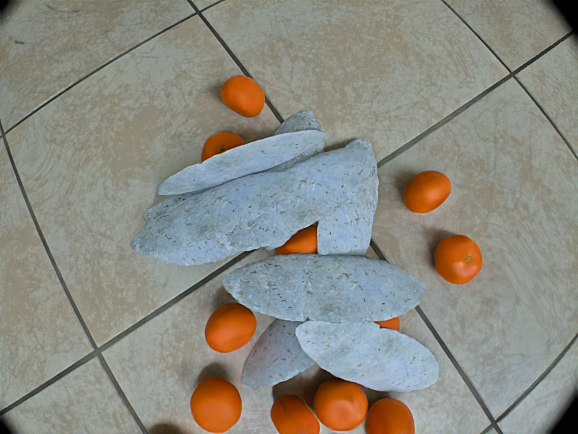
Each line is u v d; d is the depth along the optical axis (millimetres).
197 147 361
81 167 356
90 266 332
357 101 374
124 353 314
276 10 403
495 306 325
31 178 353
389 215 345
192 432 298
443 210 347
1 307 321
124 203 347
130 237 339
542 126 371
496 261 335
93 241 338
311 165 313
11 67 389
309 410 270
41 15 408
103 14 404
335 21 400
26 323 318
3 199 348
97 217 343
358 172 303
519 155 362
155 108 371
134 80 380
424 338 318
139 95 375
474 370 310
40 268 331
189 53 388
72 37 397
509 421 298
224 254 323
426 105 374
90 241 338
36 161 358
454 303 326
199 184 314
